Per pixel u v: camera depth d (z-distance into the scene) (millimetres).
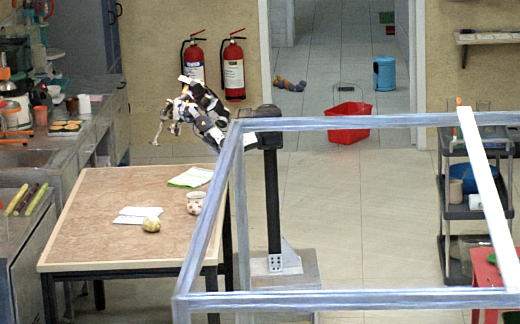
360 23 13605
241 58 9014
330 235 7756
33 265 5887
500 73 9071
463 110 3427
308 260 6149
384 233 7745
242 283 3632
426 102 9168
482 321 6508
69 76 8299
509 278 2349
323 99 10749
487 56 9040
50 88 7718
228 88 9066
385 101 10595
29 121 7127
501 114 3434
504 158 8997
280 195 8492
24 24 7814
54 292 5498
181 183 6331
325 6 14587
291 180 8778
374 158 9154
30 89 7262
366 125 3468
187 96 5921
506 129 6733
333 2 14790
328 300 2354
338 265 7300
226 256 6768
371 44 12628
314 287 5880
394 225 7864
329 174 8860
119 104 8062
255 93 9228
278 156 9306
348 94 10864
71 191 6670
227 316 6715
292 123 3481
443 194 6915
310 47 12633
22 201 6085
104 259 5460
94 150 7342
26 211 5957
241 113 6032
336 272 7205
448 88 9127
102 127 7519
